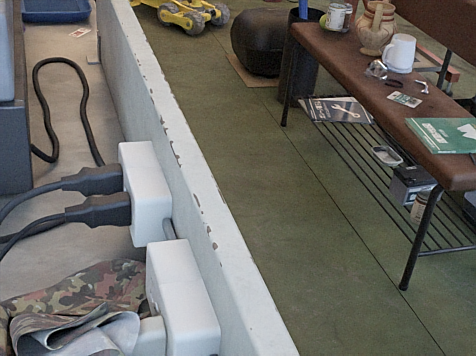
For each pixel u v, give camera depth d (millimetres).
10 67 508
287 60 2716
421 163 1693
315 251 1963
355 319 1729
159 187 456
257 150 2460
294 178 2313
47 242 523
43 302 430
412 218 1888
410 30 3910
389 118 1833
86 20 975
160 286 370
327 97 2602
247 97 2858
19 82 558
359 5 4256
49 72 802
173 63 3103
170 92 506
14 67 583
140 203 442
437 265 1965
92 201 453
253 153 2437
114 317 372
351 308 1764
